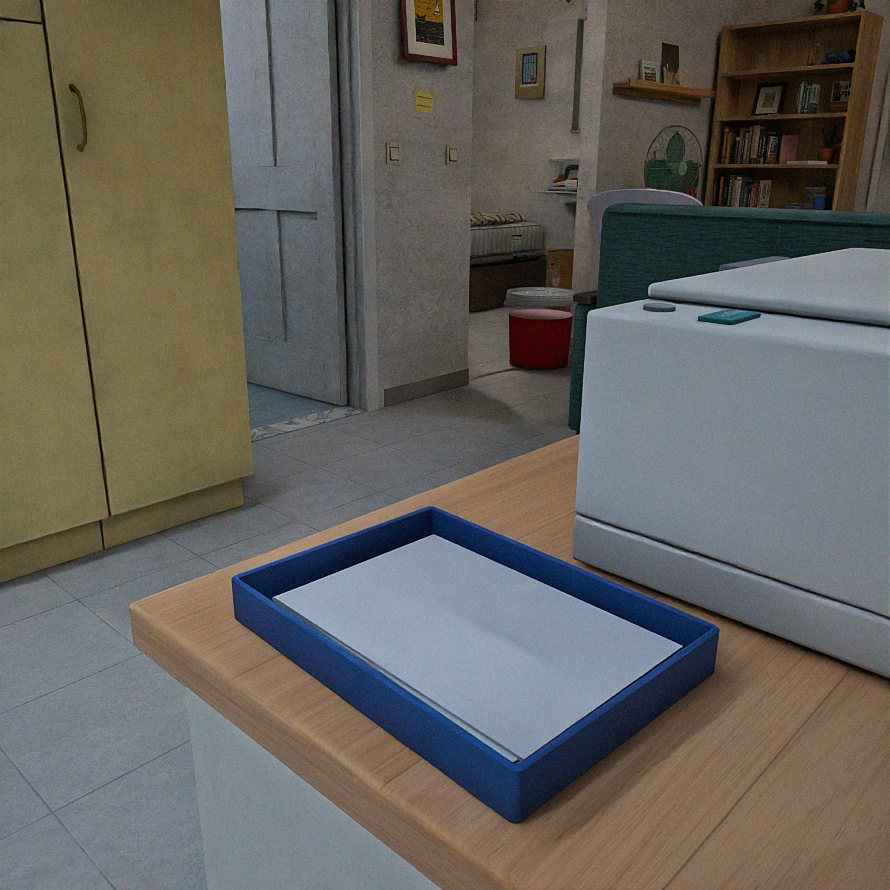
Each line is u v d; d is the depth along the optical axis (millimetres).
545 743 282
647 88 4372
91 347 2035
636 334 375
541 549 453
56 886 1205
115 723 1558
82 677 1698
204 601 397
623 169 4555
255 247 3735
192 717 396
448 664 326
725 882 242
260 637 365
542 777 265
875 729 309
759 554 358
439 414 3522
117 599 2004
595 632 350
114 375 2094
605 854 252
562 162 6083
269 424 3370
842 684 336
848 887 241
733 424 352
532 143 6330
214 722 380
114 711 1593
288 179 3469
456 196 3659
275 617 350
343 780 293
